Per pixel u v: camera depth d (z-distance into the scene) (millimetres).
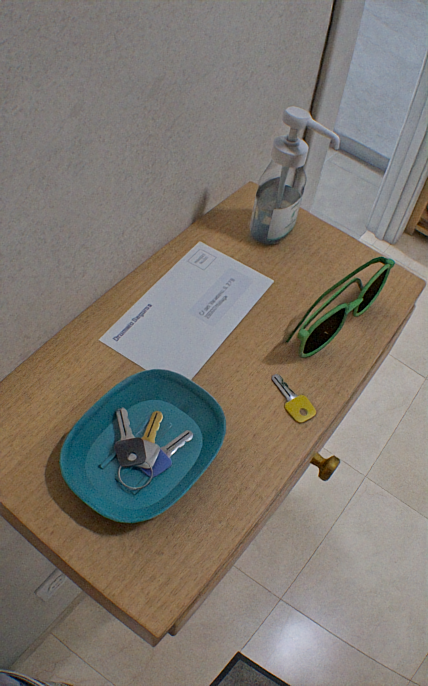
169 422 442
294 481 481
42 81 304
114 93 367
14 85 287
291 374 487
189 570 383
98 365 473
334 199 2030
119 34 328
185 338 497
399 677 1100
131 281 530
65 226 417
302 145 496
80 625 1123
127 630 1130
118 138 404
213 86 462
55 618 1061
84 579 373
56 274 443
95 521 396
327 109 673
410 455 1447
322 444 516
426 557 1283
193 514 407
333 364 498
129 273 537
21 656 1008
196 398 444
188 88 434
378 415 1509
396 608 1204
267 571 1240
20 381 456
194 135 489
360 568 1259
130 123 404
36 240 397
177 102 435
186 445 434
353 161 2200
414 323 1716
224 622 1162
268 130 606
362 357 505
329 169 2142
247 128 563
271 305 530
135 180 457
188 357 486
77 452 412
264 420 459
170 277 536
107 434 432
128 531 395
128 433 425
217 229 583
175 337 496
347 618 1186
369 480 1395
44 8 260
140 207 489
